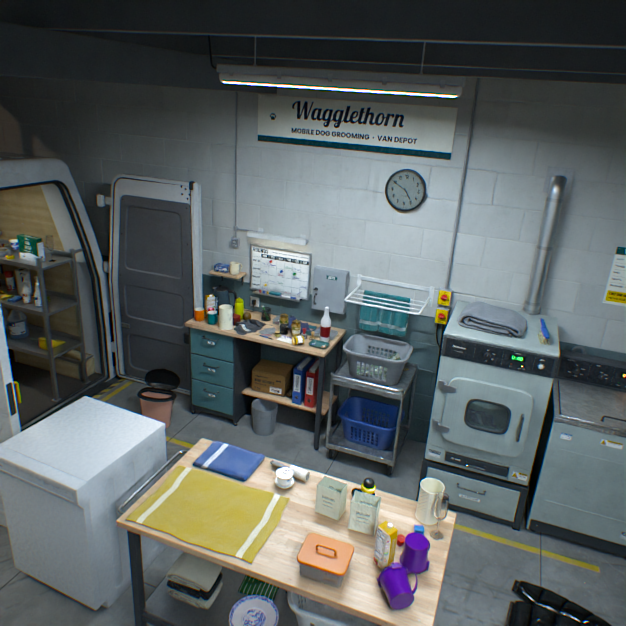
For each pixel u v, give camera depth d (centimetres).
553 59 251.1
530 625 296.1
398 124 384.7
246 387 472.7
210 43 282.9
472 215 387.6
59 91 478.6
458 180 383.5
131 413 317.7
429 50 268.3
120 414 316.1
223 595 273.9
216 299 460.4
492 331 346.6
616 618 310.7
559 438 339.4
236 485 266.8
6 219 507.6
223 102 427.5
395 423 437.9
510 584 328.5
